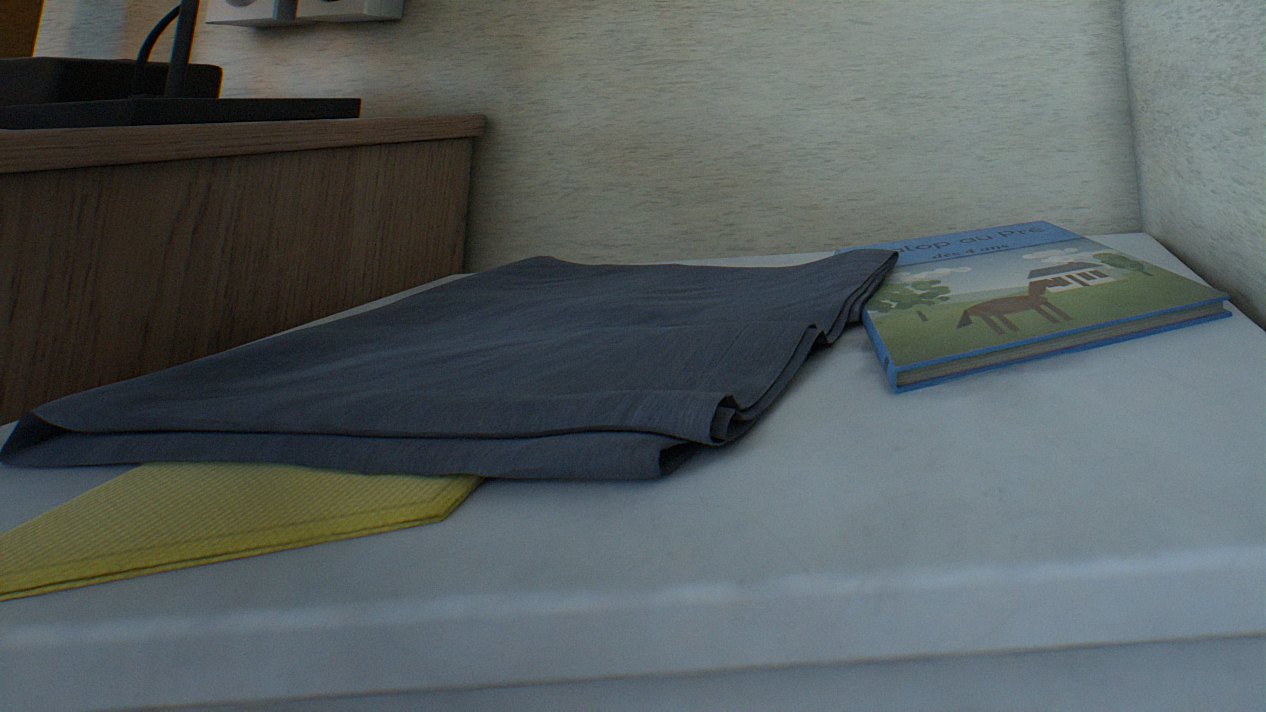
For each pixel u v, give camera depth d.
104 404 0.247
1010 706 0.166
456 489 0.206
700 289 0.403
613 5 0.633
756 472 0.211
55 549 0.187
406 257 0.524
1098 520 0.177
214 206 0.396
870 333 0.313
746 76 0.620
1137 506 0.182
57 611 0.166
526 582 0.166
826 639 0.159
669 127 0.612
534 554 0.177
